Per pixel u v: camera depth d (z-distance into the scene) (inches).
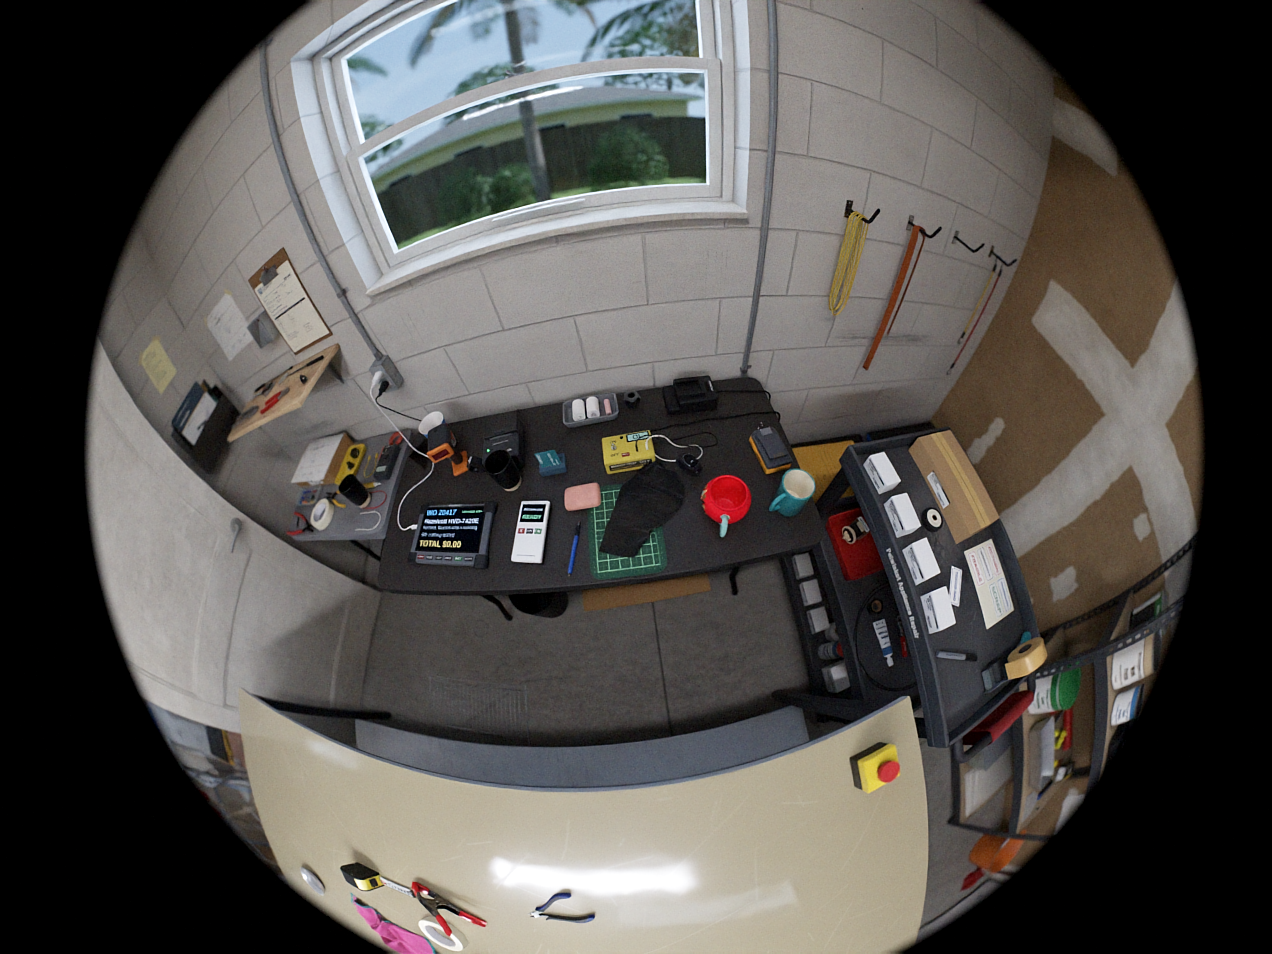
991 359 37.75
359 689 39.79
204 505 16.78
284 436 36.84
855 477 28.24
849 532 36.56
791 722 32.45
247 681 15.97
